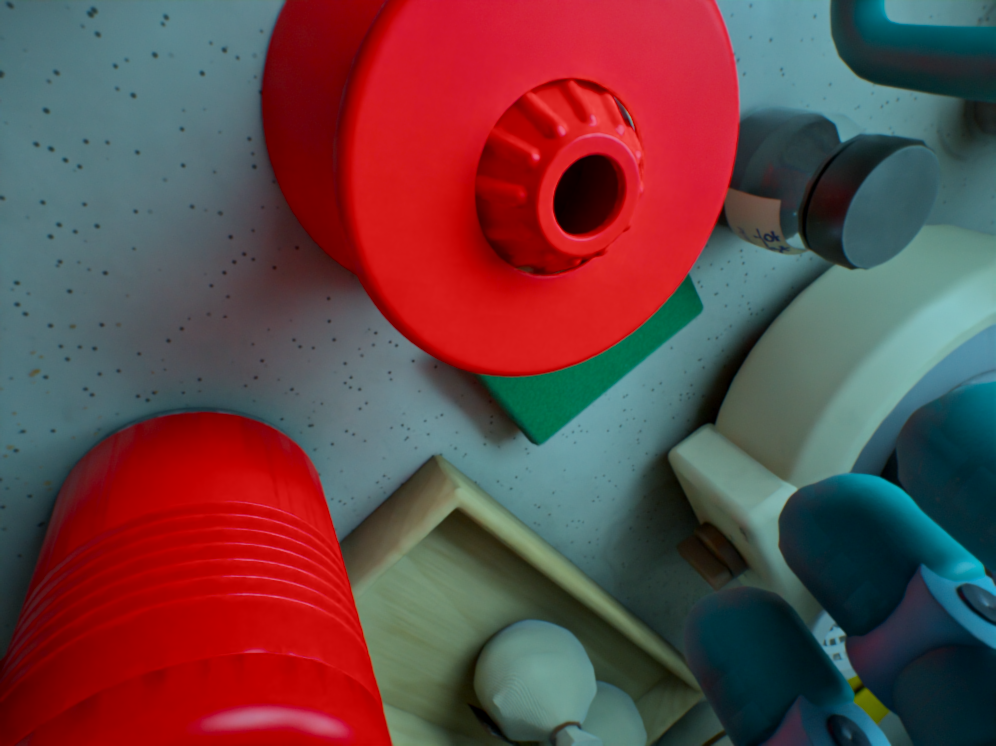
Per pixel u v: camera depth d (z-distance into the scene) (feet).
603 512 1.212
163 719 0.428
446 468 0.951
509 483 1.077
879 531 0.332
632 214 0.545
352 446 0.915
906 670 0.299
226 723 0.436
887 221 0.801
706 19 0.539
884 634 0.318
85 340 0.714
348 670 0.533
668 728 1.644
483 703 1.178
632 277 0.633
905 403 1.001
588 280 0.613
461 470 1.020
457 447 0.994
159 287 0.718
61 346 0.708
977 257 0.979
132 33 0.610
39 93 0.605
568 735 1.096
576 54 0.508
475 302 0.574
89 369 0.729
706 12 0.536
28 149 0.620
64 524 0.649
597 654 1.393
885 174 0.761
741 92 0.902
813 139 0.898
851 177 0.761
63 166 0.635
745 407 1.076
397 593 1.062
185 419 0.756
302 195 0.697
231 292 0.750
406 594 1.072
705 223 0.638
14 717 0.463
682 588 1.445
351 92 0.460
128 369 0.746
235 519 0.615
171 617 0.498
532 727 1.131
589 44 0.508
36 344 0.697
